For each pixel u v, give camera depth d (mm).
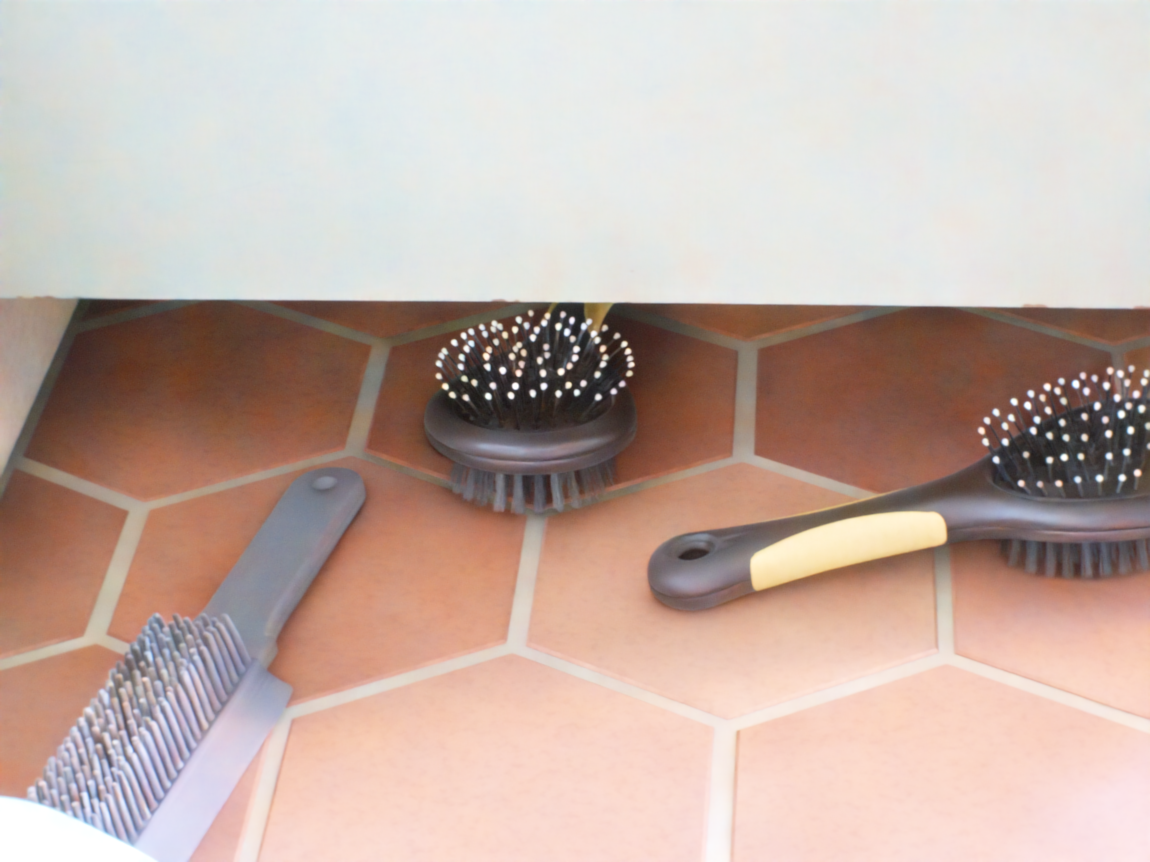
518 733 989
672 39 975
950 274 1012
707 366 1191
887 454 1132
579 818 950
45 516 1110
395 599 1058
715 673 1015
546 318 1131
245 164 1009
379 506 1110
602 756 977
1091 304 1014
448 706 1003
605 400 1099
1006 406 1159
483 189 1008
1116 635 1027
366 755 981
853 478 1119
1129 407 1047
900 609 1044
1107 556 1048
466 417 1086
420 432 1154
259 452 1145
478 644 1034
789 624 1038
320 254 1025
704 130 991
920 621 1037
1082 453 1056
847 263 1013
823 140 990
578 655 1026
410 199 1012
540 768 973
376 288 1030
